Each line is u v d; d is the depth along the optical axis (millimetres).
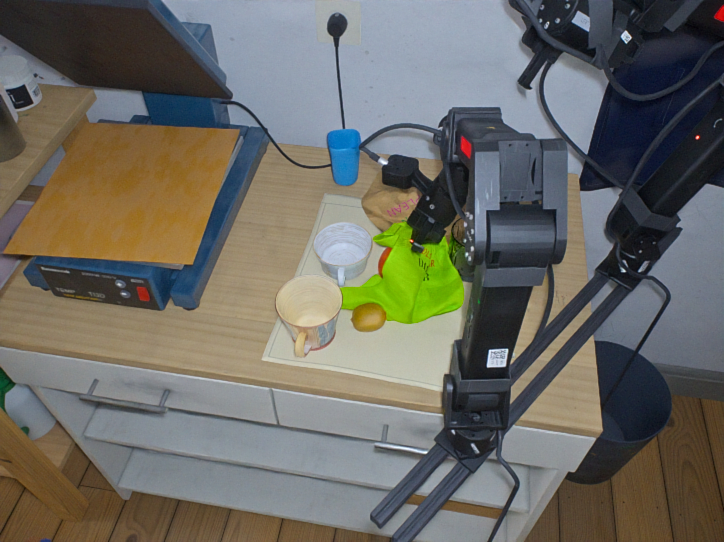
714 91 1076
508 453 975
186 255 930
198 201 1009
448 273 1040
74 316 1015
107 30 820
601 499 1585
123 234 960
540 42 778
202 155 1088
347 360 953
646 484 1610
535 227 553
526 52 1095
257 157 1228
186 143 1112
